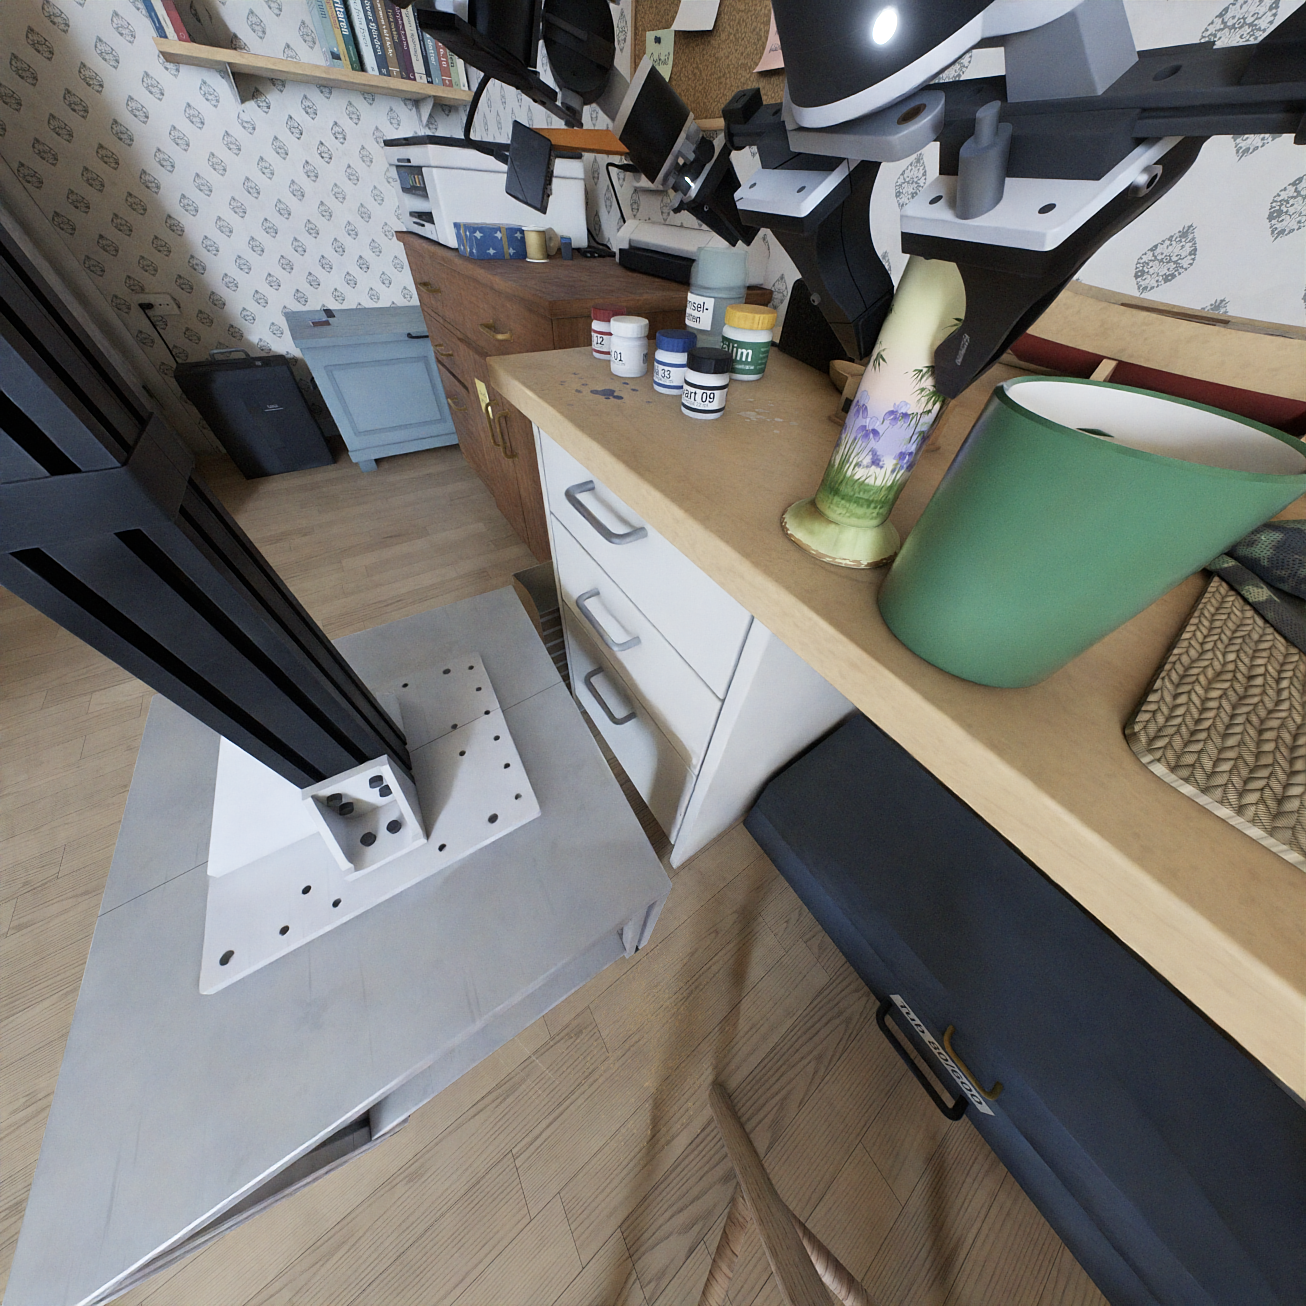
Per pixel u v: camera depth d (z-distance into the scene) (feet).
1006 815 0.499
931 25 0.282
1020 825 0.489
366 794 1.156
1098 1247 1.543
